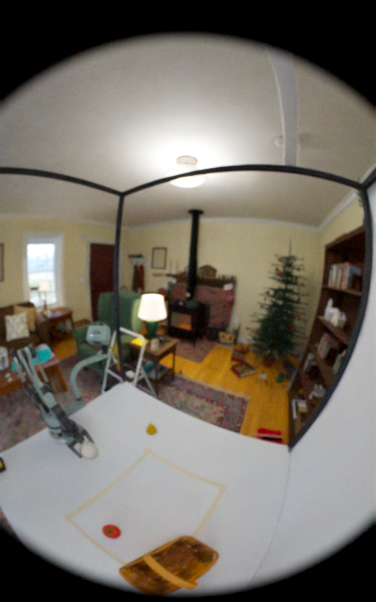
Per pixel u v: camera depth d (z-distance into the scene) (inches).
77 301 128.45
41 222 78.29
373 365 7.63
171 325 124.50
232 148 33.29
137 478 14.44
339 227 49.71
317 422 14.69
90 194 67.18
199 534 6.38
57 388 59.39
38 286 93.71
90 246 127.20
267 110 12.98
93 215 105.80
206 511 9.94
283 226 94.71
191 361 101.69
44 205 62.94
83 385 66.89
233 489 13.07
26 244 74.87
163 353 66.75
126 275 177.87
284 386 76.18
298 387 65.88
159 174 55.24
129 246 166.93
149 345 67.96
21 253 71.74
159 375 70.92
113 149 33.21
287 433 46.06
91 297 142.00
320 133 12.24
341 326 40.64
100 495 10.13
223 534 6.04
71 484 9.98
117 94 9.63
